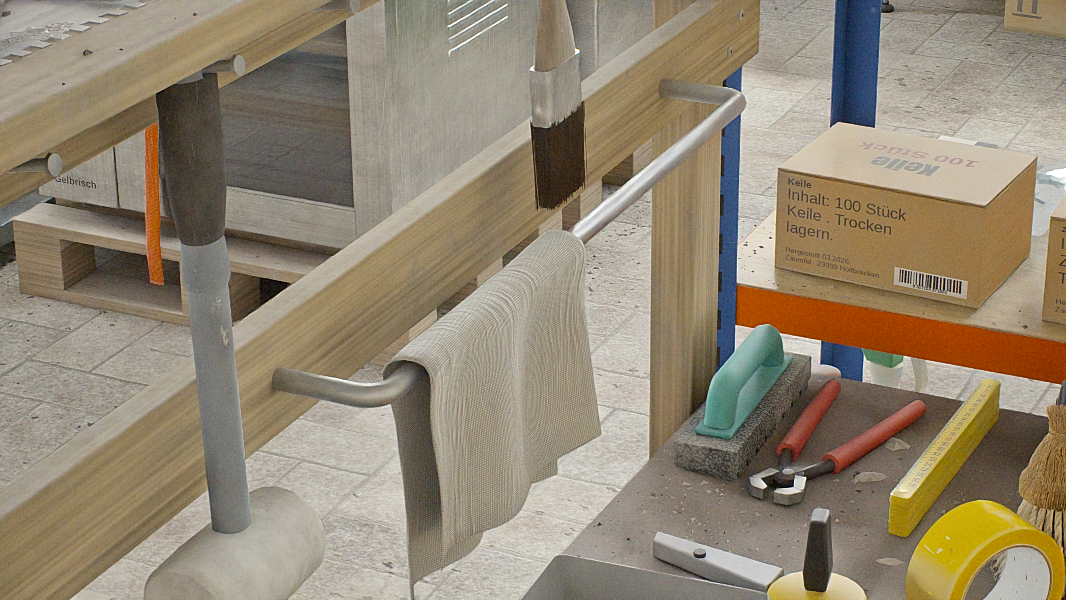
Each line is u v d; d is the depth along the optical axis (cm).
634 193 161.3
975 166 218.8
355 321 143.6
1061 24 561.9
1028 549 170.0
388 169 389.9
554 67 152.0
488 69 416.5
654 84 180.7
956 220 212.0
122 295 424.6
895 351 215.2
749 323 220.8
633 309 422.3
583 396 155.3
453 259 154.3
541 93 151.9
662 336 204.9
